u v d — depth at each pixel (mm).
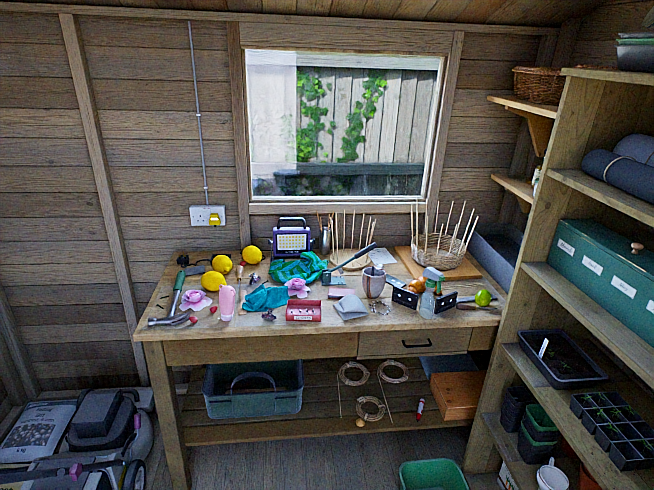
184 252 1801
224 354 1394
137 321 1957
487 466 1717
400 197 1862
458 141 1779
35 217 1718
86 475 1445
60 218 1729
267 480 1763
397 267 1747
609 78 905
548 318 1391
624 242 1073
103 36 1459
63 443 1753
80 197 1700
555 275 1203
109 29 1452
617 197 930
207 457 1850
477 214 1948
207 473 1782
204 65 1537
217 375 1900
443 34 1542
